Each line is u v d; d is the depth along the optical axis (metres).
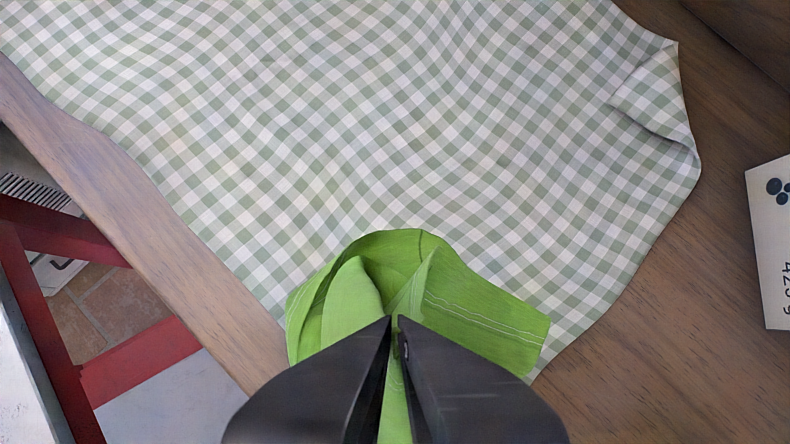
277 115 0.341
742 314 0.328
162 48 0.351
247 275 0.316
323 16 0.363
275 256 0.321
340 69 0.354
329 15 0.364
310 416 0.070
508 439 0.066
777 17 0.335
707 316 0.327
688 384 0.316
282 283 0.317
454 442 0.066
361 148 0.341
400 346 0.135
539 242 0.331
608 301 0.324
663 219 0.336
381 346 0.114
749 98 0.366
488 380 0.084
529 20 0.371
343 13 0.365
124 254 0.318
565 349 0.317
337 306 0.228
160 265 0.317
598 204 0.339
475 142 0.345
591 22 0.373
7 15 0.351
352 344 0.108
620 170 0.345
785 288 0.311
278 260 0.320
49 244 0.412
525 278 0.325
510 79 0.359
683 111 0.337
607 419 0.308
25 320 0.316
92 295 1.157
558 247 0.331
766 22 0.342
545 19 0.371
